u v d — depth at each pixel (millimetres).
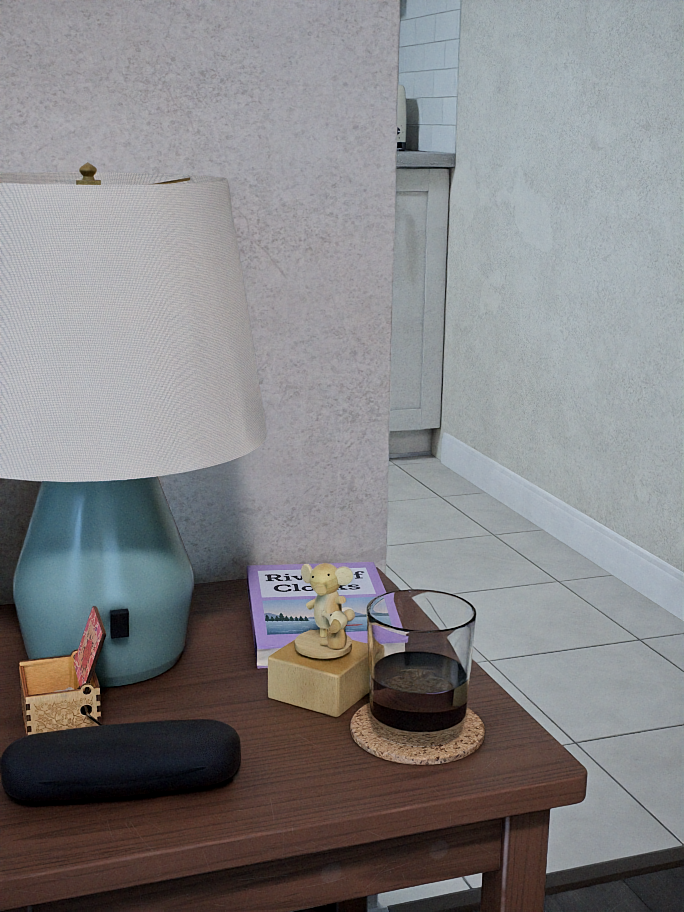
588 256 2794
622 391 2699
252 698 952
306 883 824
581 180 2799
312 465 1257
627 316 2657
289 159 1167
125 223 829
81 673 901
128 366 841
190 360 866
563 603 2604
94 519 936
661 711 2129
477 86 3274
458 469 3553
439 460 3699
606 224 2711
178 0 1096
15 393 837
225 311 894
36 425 837
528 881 880
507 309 3202
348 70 1164
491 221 3254
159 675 989
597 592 2669
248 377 927
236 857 770
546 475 3065
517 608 2573
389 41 1170
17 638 1055
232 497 1237
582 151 2785
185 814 792
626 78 2593
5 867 733
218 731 821
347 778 838
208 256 876
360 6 1152
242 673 995
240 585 1184
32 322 829
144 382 846
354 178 1193
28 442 840
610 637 2434
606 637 2434
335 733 900
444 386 3633
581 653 2359
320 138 1172
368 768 852
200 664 1011
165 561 964
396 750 865
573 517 2931
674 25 2418
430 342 3590
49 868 732
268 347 1209
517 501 3205
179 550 986
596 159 2731
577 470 2914
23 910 752
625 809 1821
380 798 814
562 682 2234
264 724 912
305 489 1262
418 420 3644
